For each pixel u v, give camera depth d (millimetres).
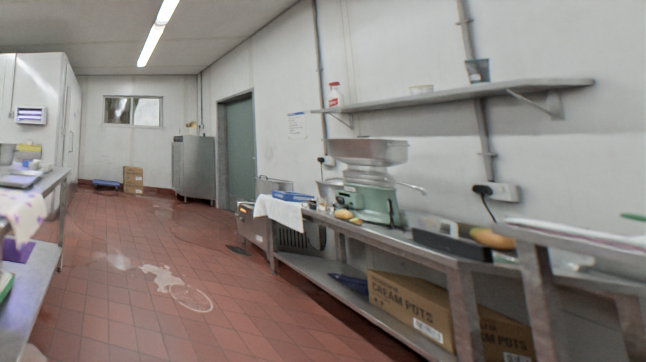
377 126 1592
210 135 4096
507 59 1085
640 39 816
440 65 1303
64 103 2994
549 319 691
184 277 1692
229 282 1667
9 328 938
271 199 1820
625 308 790
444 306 997
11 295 1132
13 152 1693
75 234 2330
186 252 2096
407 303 1109
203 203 3999
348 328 1295
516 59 1061
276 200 1769
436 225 1226
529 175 1017
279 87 2509
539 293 707
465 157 1199
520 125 1044
